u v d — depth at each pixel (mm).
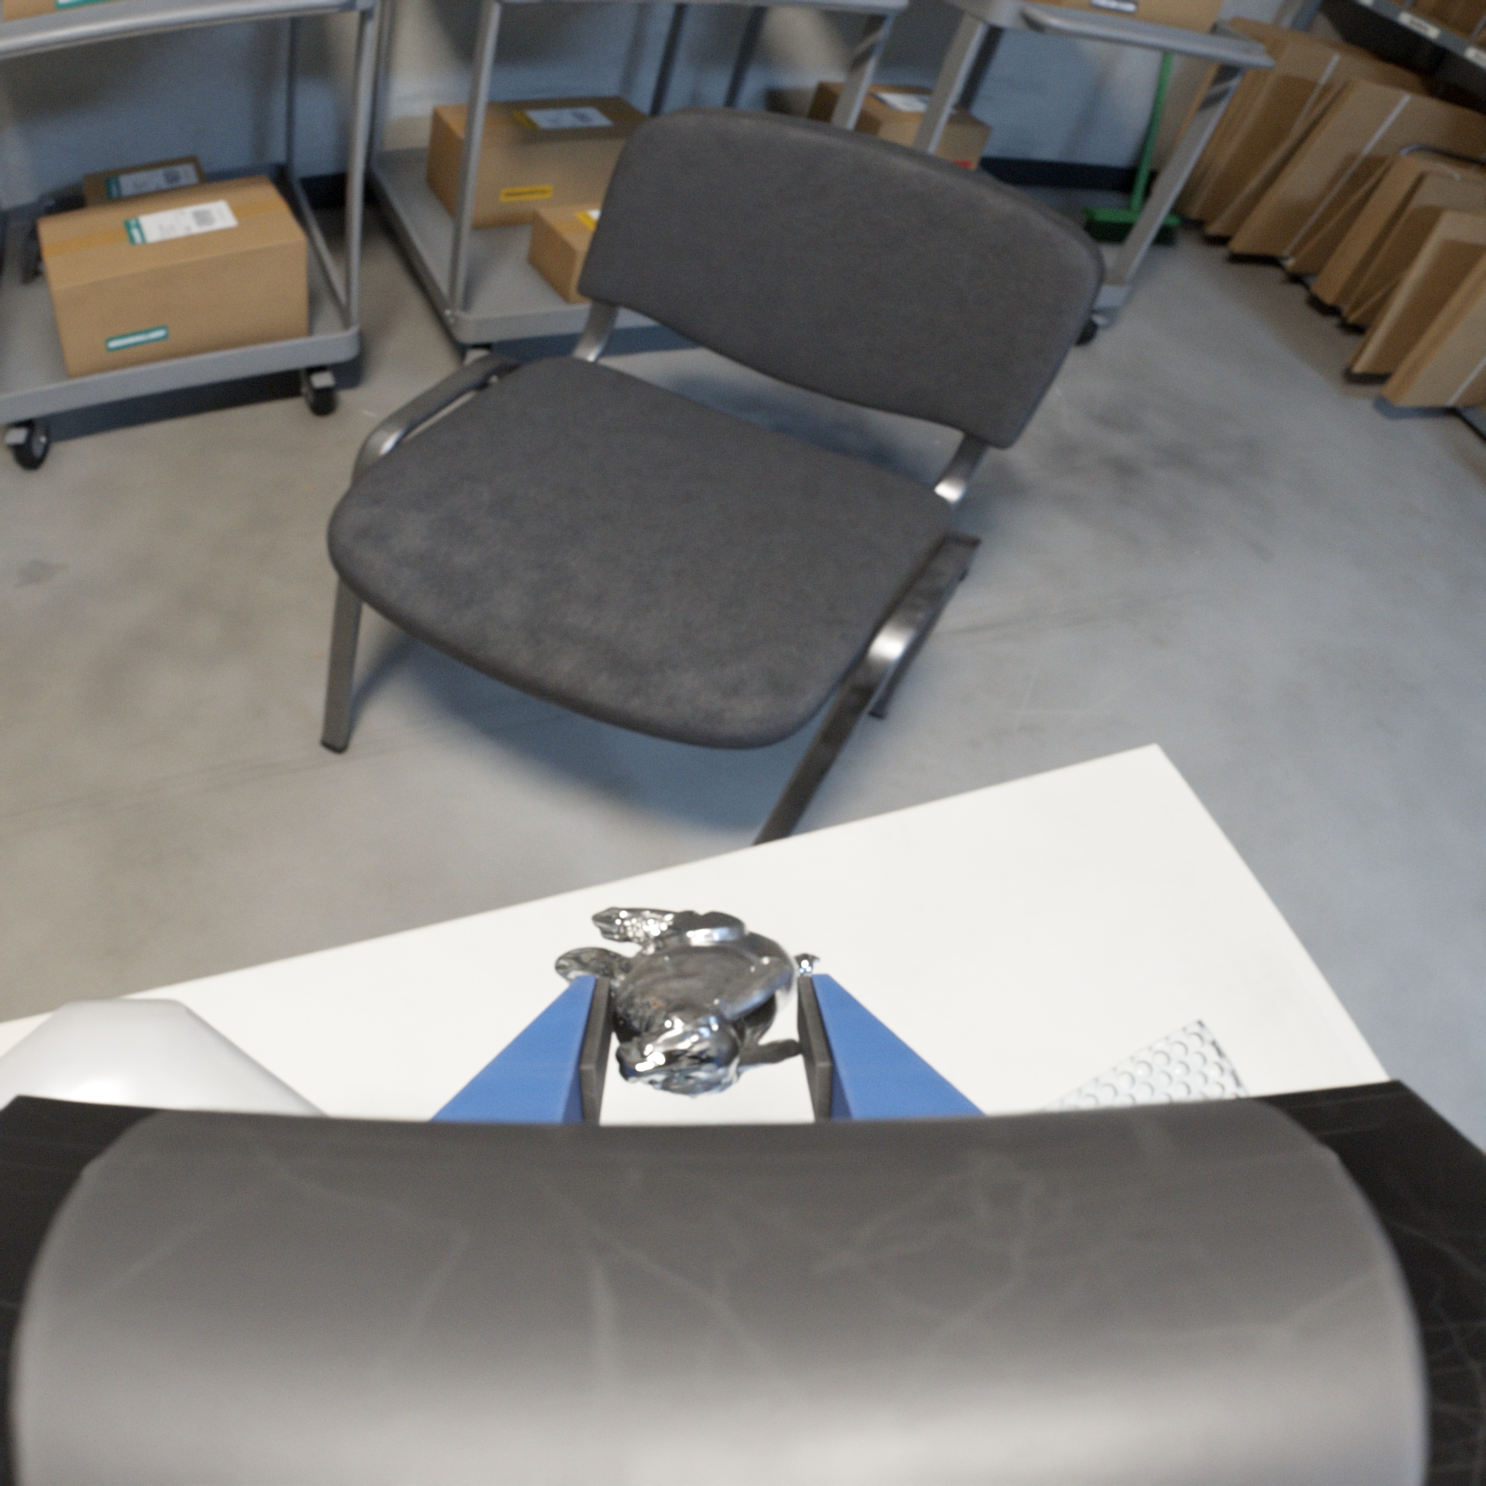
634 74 2116
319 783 1395
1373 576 2029
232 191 1536
